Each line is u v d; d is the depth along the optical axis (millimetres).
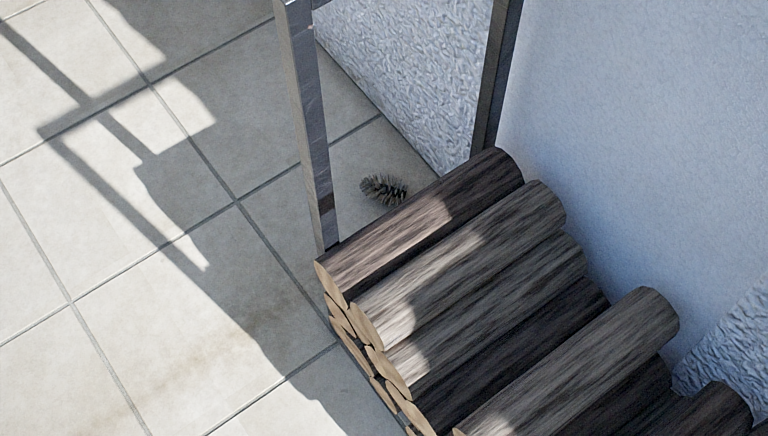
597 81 949
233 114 1599
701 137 852
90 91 1627
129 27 1708
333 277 1042
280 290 1418
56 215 1492
